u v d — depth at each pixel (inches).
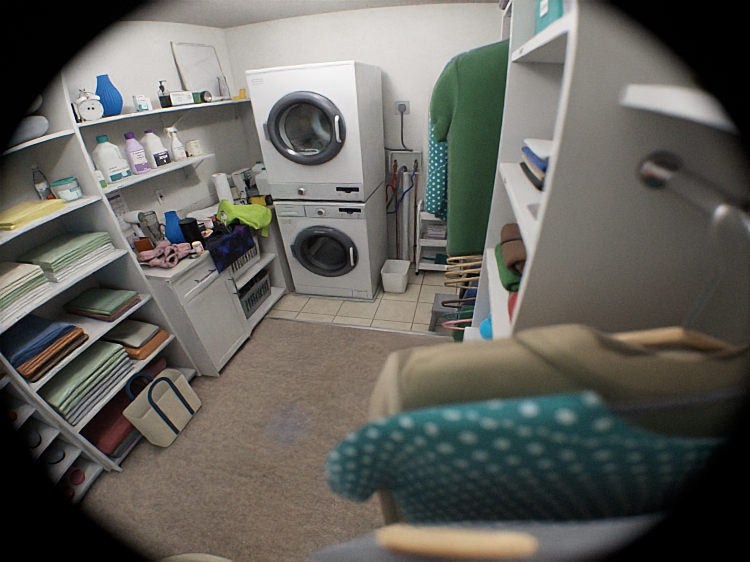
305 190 93.37
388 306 111.00
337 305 112.69
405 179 114.89
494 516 12.62
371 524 53.95
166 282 67.03
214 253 77.97
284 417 74.74
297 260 109.74
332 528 53.47
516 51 24.24
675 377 9.74
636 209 13.02
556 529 6.44
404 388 13.33
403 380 13.26
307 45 96.77
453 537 6.99
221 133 106.88
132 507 55.08
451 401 12.84
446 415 9.01
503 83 32.18
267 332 101.69
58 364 50.56
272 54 100.16
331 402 78.11
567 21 10.94
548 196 13.57
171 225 74.24
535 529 6.67
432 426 9.24
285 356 92.26
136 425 62.79
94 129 65.40
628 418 11.17
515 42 26.33
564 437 8.09
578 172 12.71
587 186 12.96
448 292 116.91
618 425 7.53
